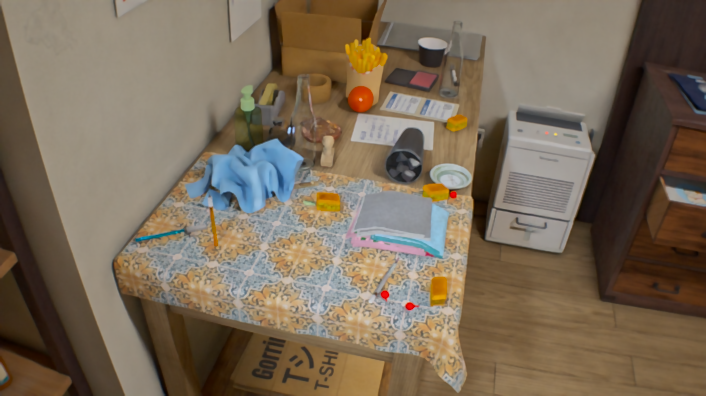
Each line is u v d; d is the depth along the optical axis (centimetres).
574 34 211.9
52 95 81.9
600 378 184.8
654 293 206.4
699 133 167.1
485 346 195.9
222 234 114.1
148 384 129.3
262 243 112.5
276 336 114.3
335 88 170.1
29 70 75.8
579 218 254.1
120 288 109.5
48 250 95.1
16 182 87.0
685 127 167.3
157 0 106.3
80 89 88.5
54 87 82.0
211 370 160.5
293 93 166.3
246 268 106.6
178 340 124.7
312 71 173.1
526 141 209.9
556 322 205.7
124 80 100.8
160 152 119.3
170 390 135.5
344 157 139.4
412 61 189.7
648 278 203.2
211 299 103.5
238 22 145.6
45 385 110.5
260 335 168.3
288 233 115.3
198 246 110.8
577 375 185.9
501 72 228.3
